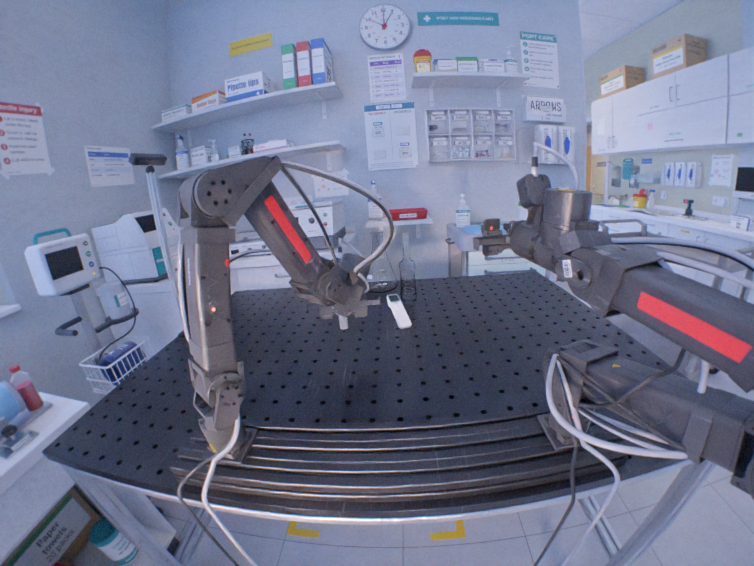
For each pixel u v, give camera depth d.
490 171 1.656
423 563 0.762
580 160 1.593
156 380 0.608
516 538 0.797
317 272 0.476
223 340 0.349
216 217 0.318
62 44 0.763
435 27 1.384
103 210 1.127
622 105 2.465
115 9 0.975
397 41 1.397
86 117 0.968
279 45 1.438
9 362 0.656
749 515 0.572
